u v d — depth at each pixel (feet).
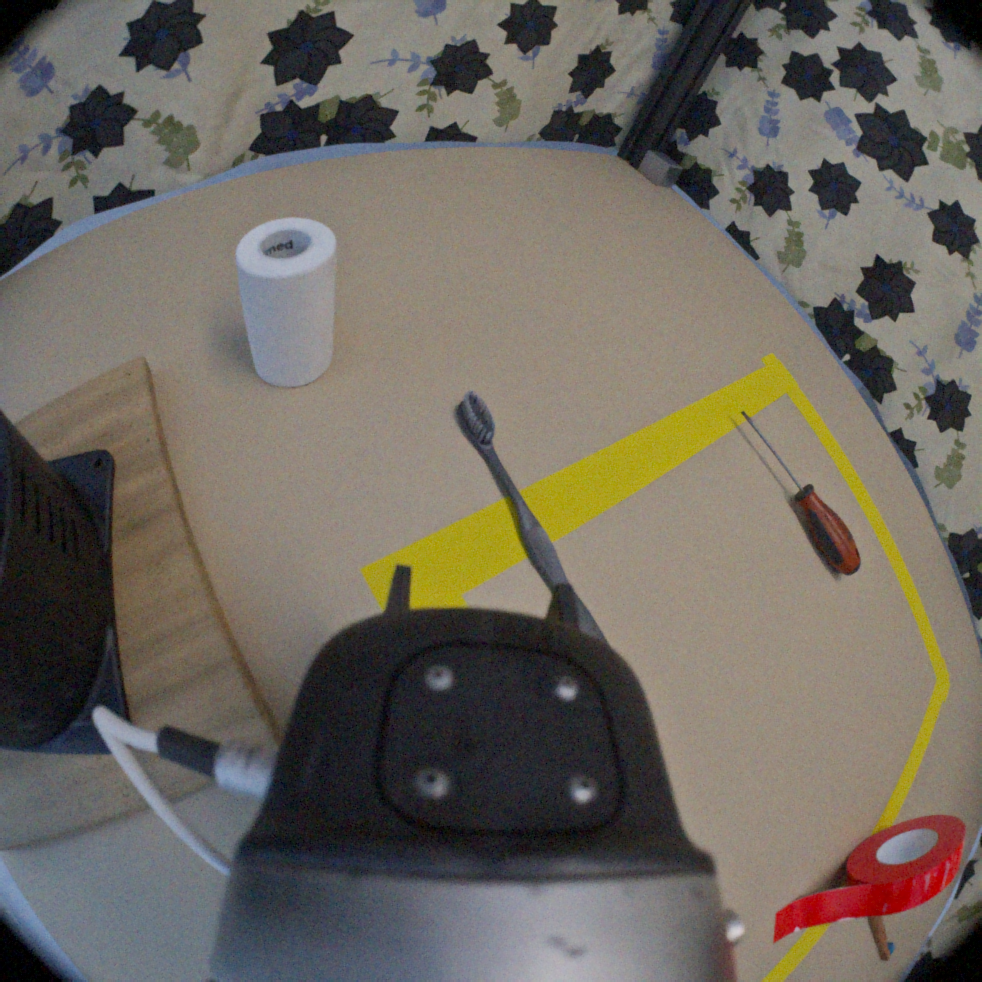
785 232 1.376
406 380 0.785
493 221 1.087
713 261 1.378
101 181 0.699
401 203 1.029
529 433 0.806
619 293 1.085
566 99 1.323
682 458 0.887
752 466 0.949
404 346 0.818
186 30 0.473
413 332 0.838
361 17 0.734
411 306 0.868
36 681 0.264
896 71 0.580
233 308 0.755
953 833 0.363
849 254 1.210
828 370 1.324
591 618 0.659
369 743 0.190
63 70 0.330
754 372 1.123
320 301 0.588
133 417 0.555
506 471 0.736
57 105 0.406
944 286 0.924
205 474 0.613
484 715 0.205
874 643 0.846
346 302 0.830
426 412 0.767
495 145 4.747
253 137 0.930
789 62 0.903
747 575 0.810
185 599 0.483
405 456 0.721
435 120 1.177
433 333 0.850
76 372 0.601
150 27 0.399
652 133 1.443
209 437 0.639
